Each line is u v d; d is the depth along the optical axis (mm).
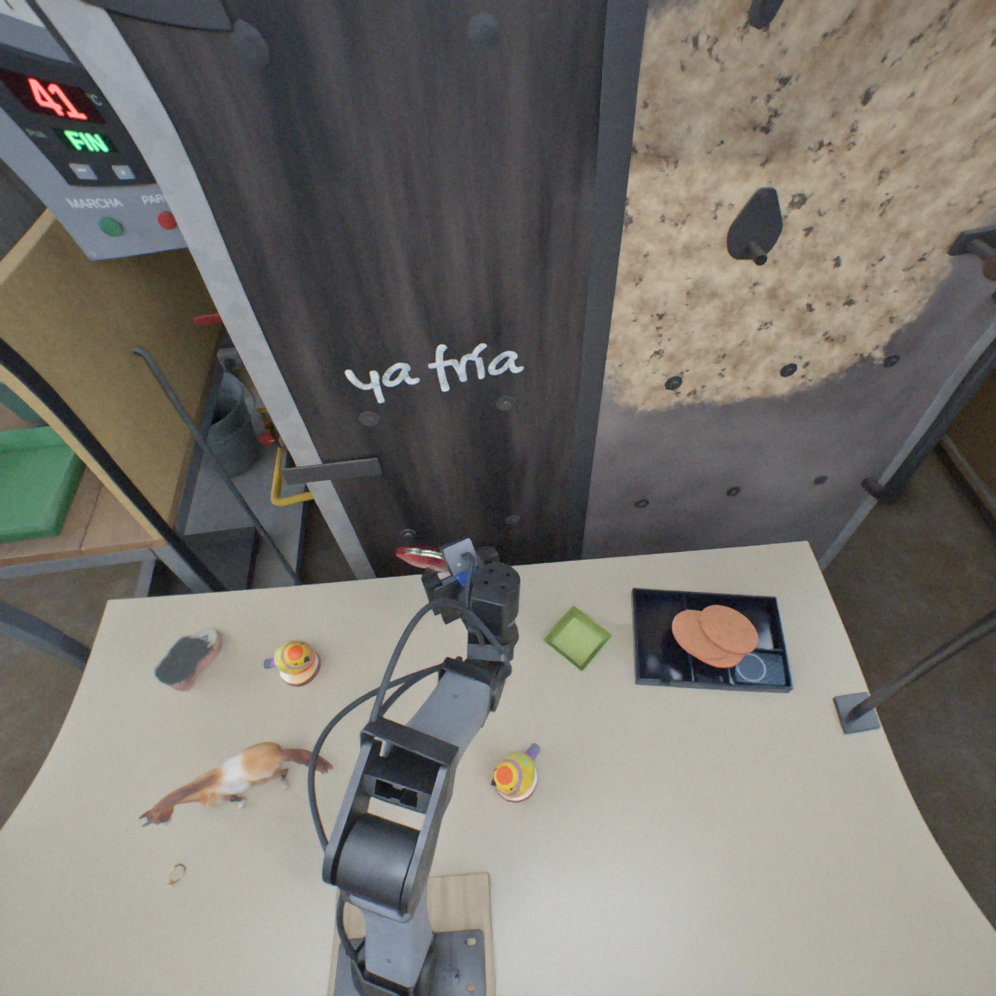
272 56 518
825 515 1371
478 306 776
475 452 1013
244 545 1767
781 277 804
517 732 899
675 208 702
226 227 640
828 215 731
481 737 896
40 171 717
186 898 770
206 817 829
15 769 1583
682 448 1087
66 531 1028
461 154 618
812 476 1227
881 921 741
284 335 770
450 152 614
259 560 1739
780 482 1228
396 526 1160
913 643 1728
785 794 831
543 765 869
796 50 574
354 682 953
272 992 713
